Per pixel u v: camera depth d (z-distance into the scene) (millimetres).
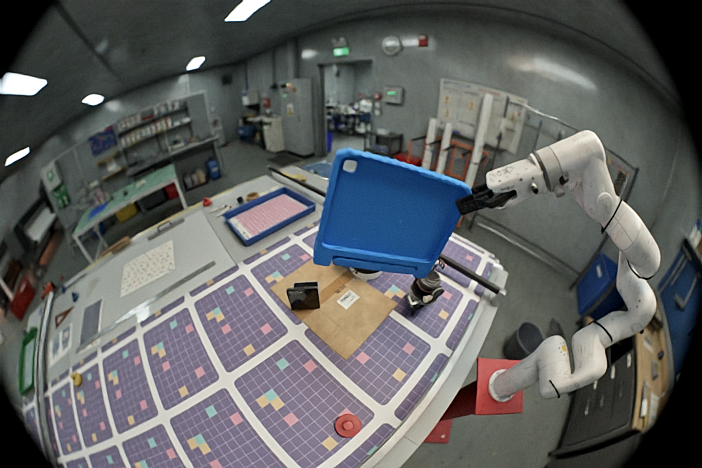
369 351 629
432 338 649
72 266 1750
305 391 521
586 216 1379
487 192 309
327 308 759
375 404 488
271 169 1647
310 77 3650
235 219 1207
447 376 522
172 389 446
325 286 840
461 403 596
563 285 1672
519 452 550
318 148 4545
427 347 625
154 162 2721
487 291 771
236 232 1090
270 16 1920
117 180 2651
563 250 1766
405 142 3013
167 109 2856
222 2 1144
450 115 2288
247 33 2495
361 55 2673
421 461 738
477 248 1068
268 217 1218
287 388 525
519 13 778
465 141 2330
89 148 1879
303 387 531
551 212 1781
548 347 316
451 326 678
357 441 398
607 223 190
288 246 1032
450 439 825
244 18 1762
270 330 683
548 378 260
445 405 457
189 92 4695
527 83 1348
